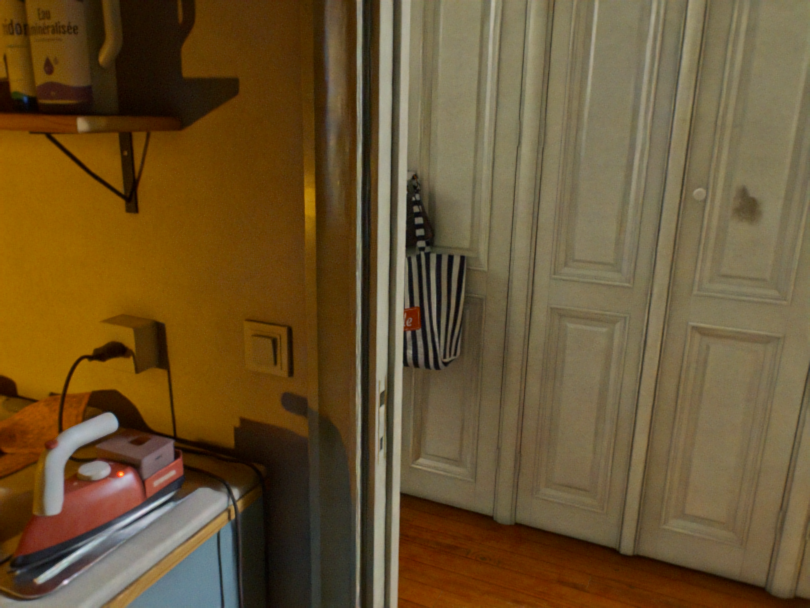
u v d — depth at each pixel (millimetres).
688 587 2221
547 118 2135
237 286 1103
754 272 2005
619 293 2174
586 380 2298
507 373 2392
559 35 2062
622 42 2002
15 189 1265
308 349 1048
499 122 2200
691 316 2101
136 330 1157
